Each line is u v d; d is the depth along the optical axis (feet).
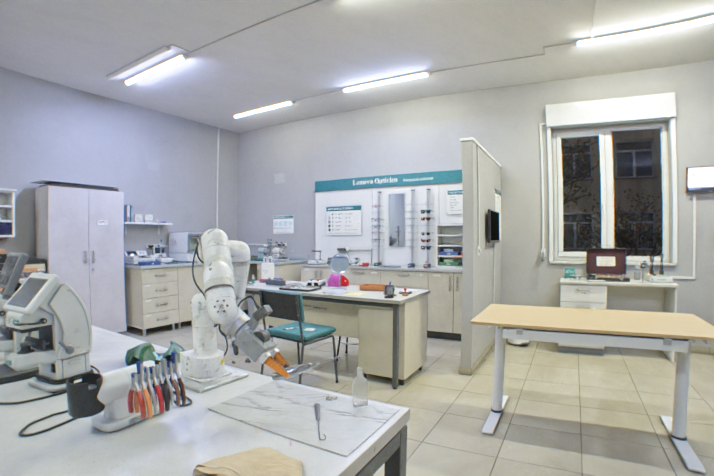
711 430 7.106
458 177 16.155
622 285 11.892
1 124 12.287
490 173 13.533
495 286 14.444
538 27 10.493
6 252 12.468
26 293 3.459
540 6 9.430
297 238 20.484
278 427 3.064
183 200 19.294
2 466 2.331
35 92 13.127
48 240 12.606
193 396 3.640
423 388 10.330
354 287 12.750
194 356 4.046
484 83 15.041
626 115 12.867
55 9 9.203
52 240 12.723
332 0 9.330
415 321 11.133
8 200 12.358
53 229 12.750
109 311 14.602
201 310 4.044
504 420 8.195
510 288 15.339
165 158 18.275
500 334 8.396
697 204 12.028
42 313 3.471
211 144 20.785
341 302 11.088
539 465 6.339
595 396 9.110
